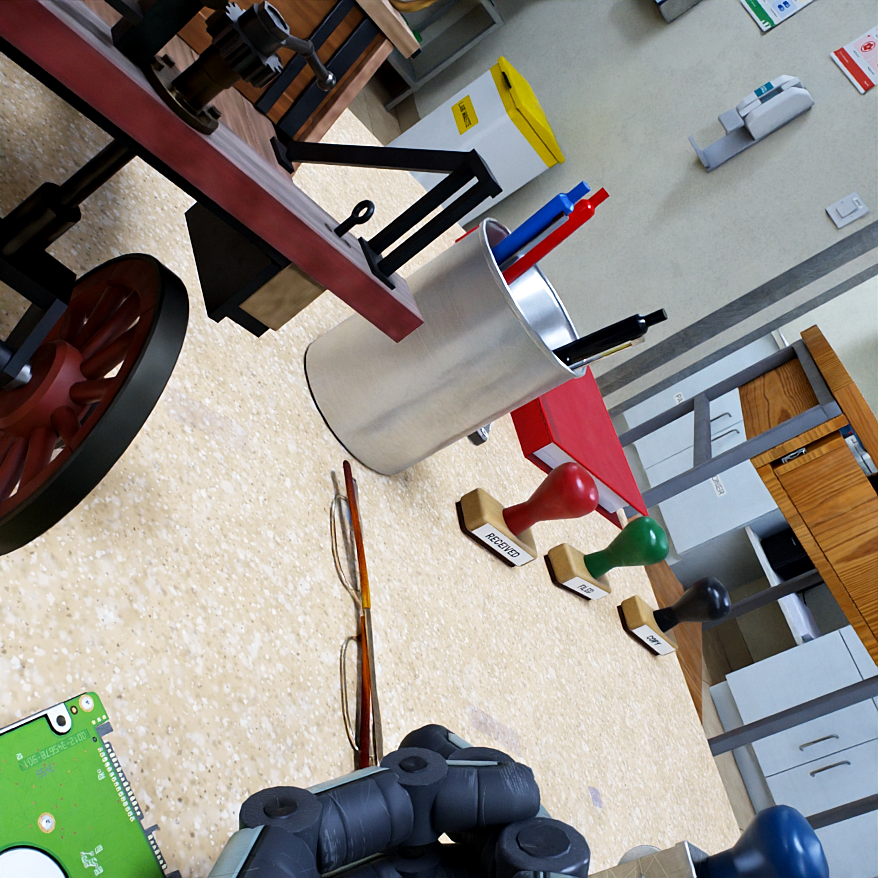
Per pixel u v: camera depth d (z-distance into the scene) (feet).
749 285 8.627
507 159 10.414
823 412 4.704
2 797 0.650
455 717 1.253
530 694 1.477
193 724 0.860
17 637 0.750
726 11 10.379
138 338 0.652
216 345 1.216
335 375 1.343
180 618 0.914
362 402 1.327
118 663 0.823
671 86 10.367
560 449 2.085
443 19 13.484
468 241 1.293
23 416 0.676
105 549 0.877
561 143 11.025
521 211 10.911
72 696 0.766
